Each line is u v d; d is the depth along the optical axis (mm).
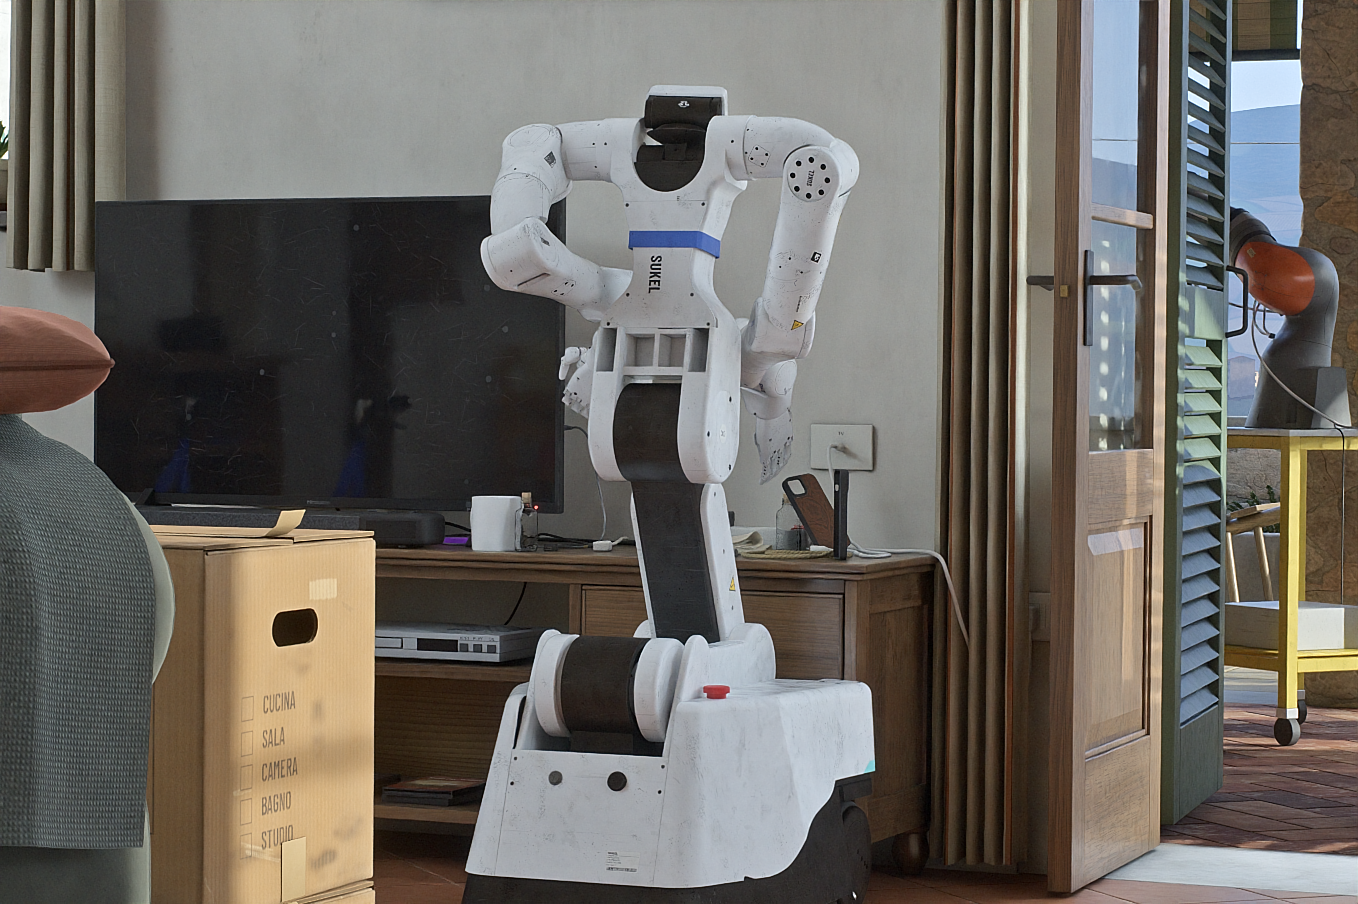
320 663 3285
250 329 6207
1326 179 9044
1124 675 5960
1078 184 5599
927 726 5854
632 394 5237
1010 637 5767
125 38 6611
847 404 6027
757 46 6086
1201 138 6667
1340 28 9026
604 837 4974
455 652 5844
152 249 6287
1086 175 5642
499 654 5812
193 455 6258
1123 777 5950
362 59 6405
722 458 5235
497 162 6295
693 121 5297
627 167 5293
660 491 5273
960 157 5794
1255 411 8250
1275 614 8156
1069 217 5606
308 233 6156
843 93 6022
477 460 6026
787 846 5076
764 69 6081
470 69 6315
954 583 5805
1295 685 8044
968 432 5847
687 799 4957
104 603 2713
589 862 4970
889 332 5994
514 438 5997
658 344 5239
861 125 6010
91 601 2696
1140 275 6129
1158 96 6116
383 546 5923
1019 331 5772
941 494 5821
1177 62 6383
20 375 2653
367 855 3388
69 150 6536
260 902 3180
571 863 4980
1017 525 5775
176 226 6266
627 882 4939
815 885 5117
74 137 6552
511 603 6296
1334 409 8175
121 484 6321
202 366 6248
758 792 5055
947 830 5809
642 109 6177
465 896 5050
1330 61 9036
